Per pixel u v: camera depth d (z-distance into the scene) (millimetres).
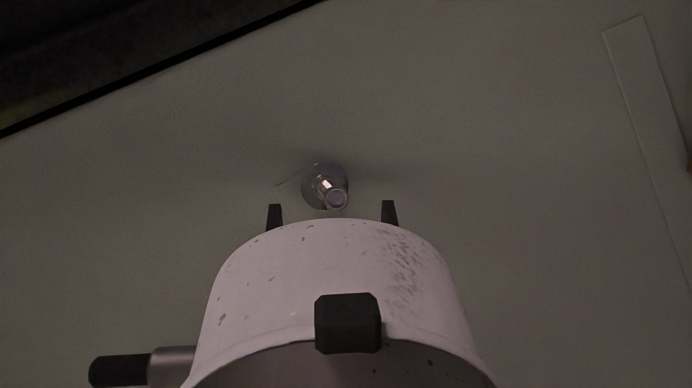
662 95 248
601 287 257
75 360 218
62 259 212
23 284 210
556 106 241
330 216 228
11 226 207
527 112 239
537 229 247
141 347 222
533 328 253
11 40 249
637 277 260
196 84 213
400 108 228
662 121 250
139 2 269
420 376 85
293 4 284
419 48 226
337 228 134
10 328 212
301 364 84
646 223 257
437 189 236
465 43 230
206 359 109
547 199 246
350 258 124
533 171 243
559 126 242
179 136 214
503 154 239
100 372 122
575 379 261
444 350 94
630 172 252
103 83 273
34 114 269
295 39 217
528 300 251
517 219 245
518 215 244
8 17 224
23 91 267
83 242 212
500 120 237
